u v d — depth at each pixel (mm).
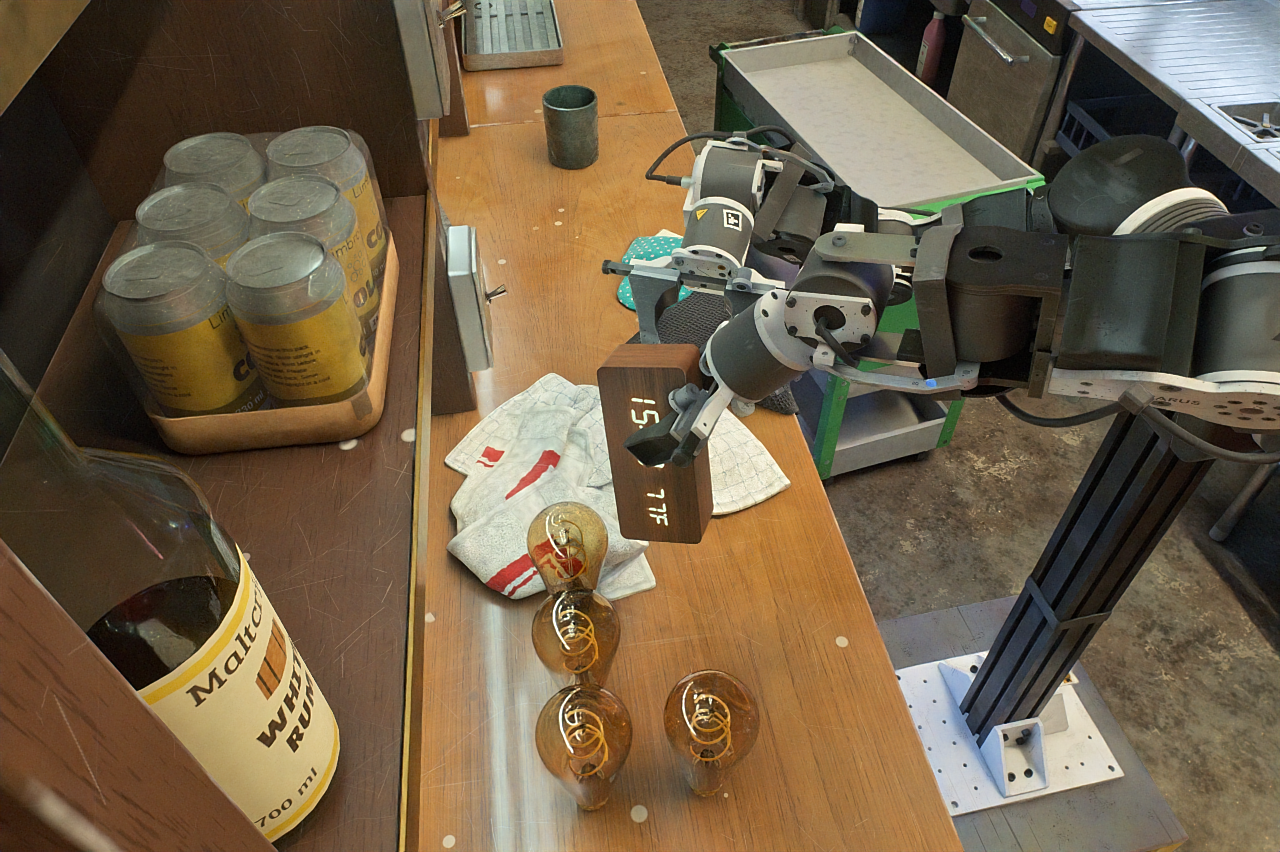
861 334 509
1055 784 1102
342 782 403
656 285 725
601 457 861
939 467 2117
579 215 1230
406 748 410
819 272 501
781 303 560
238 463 543
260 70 669
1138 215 702
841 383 1774
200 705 294
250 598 308
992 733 1093
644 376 623
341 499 522
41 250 627
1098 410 452
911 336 533
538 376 996
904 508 2029
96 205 713
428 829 649
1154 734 1645
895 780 671
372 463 542
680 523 673
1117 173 738
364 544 499
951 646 1251
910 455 2136
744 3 4206
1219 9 2044
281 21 647
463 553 788
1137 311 437
